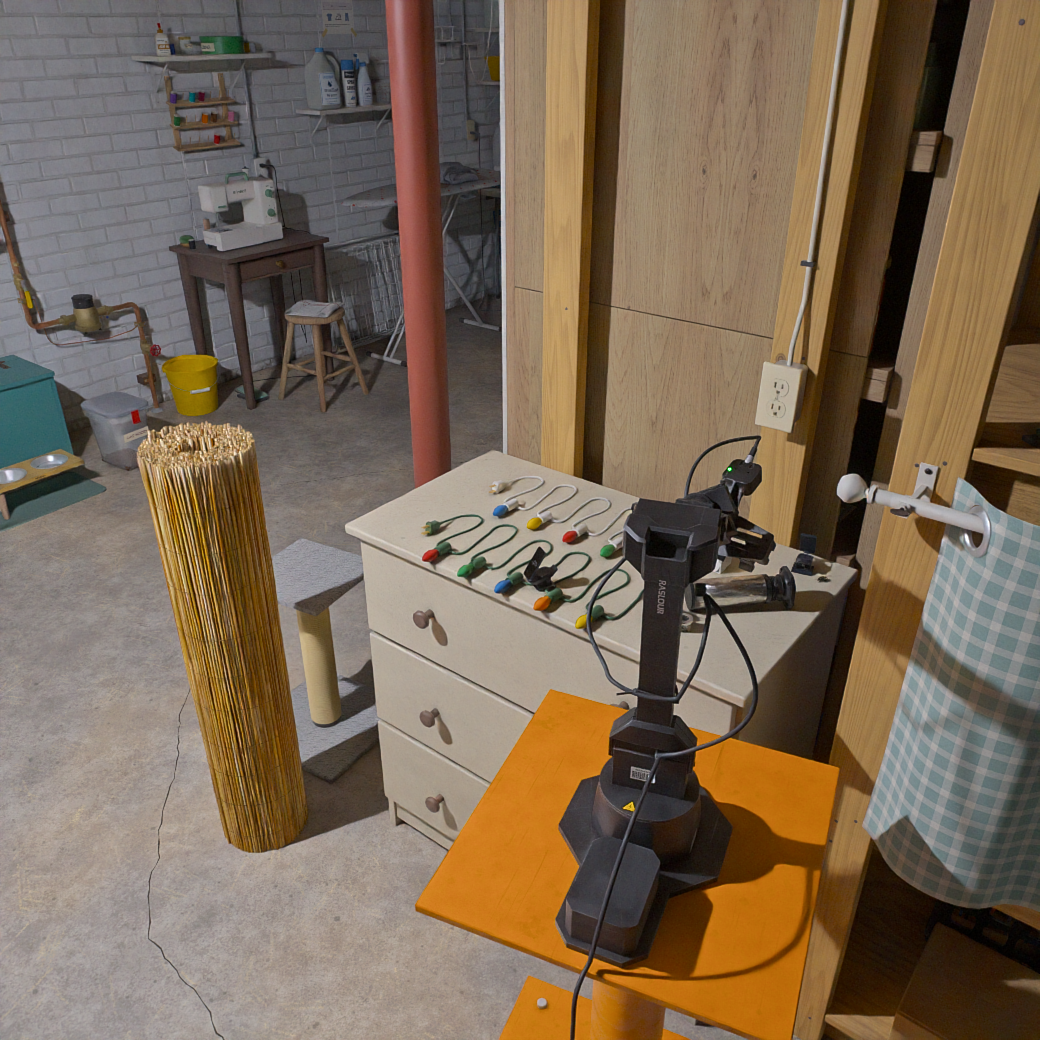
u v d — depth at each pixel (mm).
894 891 1928
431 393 2058
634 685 1498
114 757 2429
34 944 1939
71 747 2462
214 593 1798
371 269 5514
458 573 1619
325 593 2218
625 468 1998
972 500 1110
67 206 4009
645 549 929
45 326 4009
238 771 2025
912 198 2804
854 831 1483
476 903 1071
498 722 1769
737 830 1167
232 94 4458
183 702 2624
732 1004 961
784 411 1579
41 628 2943
